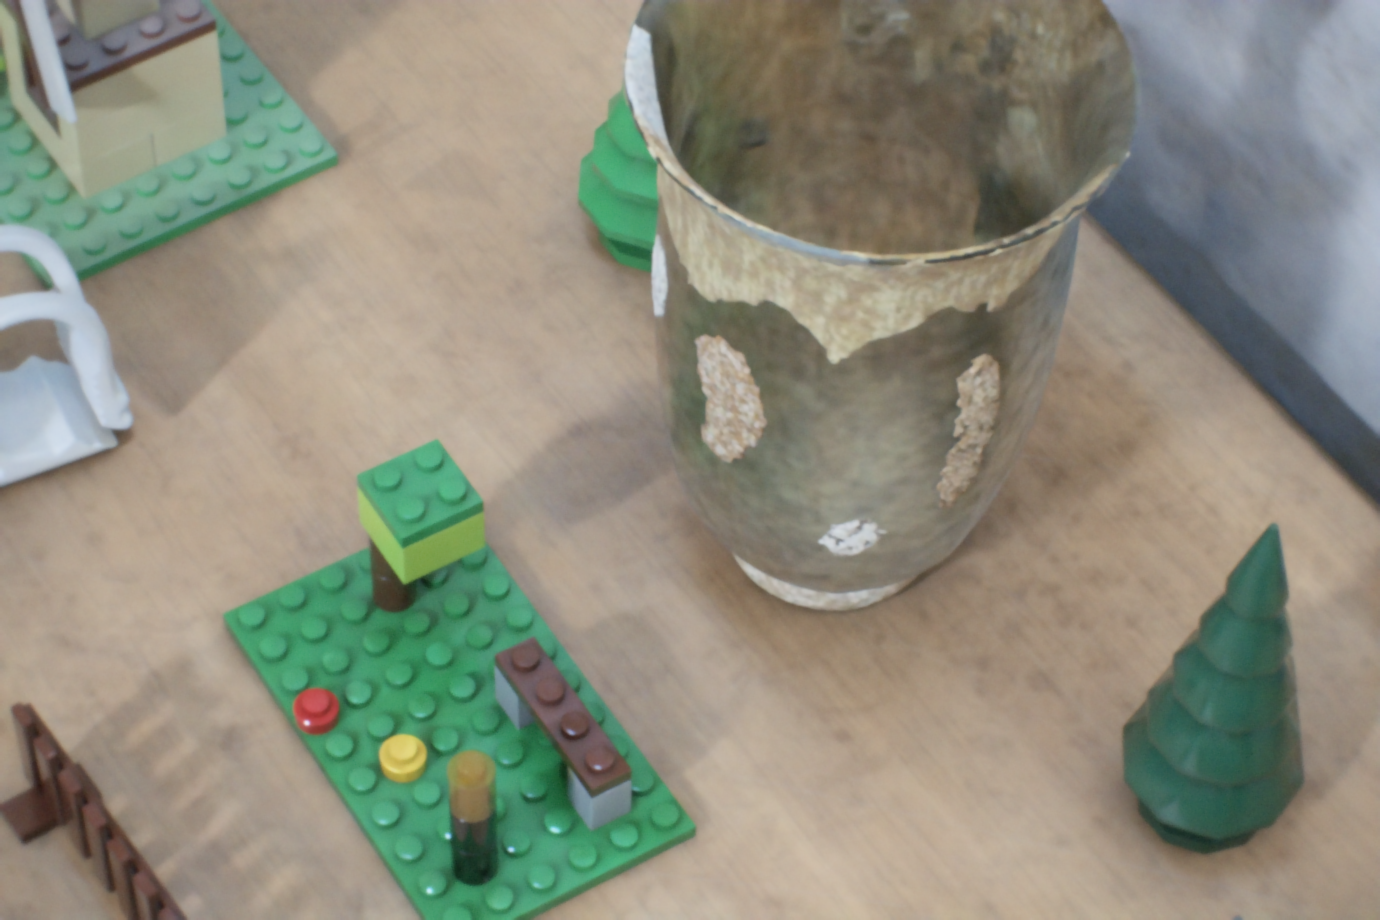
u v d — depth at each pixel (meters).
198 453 0.628
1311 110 0.631
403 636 0.599
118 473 0.624
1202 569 0.619
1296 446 0.638
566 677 0.593
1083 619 0.611
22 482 0.622
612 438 0.633
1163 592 0.615
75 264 0.652
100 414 0.617
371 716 0.588
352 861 0.573
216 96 0.665
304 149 0.670
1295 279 0.661
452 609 0.601
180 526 0.617
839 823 0.582
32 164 0.666
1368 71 0.611
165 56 0.649
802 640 0.606
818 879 0.574
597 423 0.635
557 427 0.634
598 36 0.700
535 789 0.578
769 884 0.574
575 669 0.596
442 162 0.676
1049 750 0.593
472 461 0.629
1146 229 0.700
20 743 0.567
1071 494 0.629
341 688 0.592
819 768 0.589
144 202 0.662
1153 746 0.572
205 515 0.619
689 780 0.586
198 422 0.632
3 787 0.580
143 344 0.644
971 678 0.602
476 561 0.608
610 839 0.573
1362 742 0.596
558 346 0.647
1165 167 0.683
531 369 0.643
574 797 0.575
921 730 0.594
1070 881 0.576
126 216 0.660
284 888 0.569
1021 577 0.616
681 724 0.593
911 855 0.578
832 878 0.575
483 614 0.603
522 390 0.640
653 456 0.631
